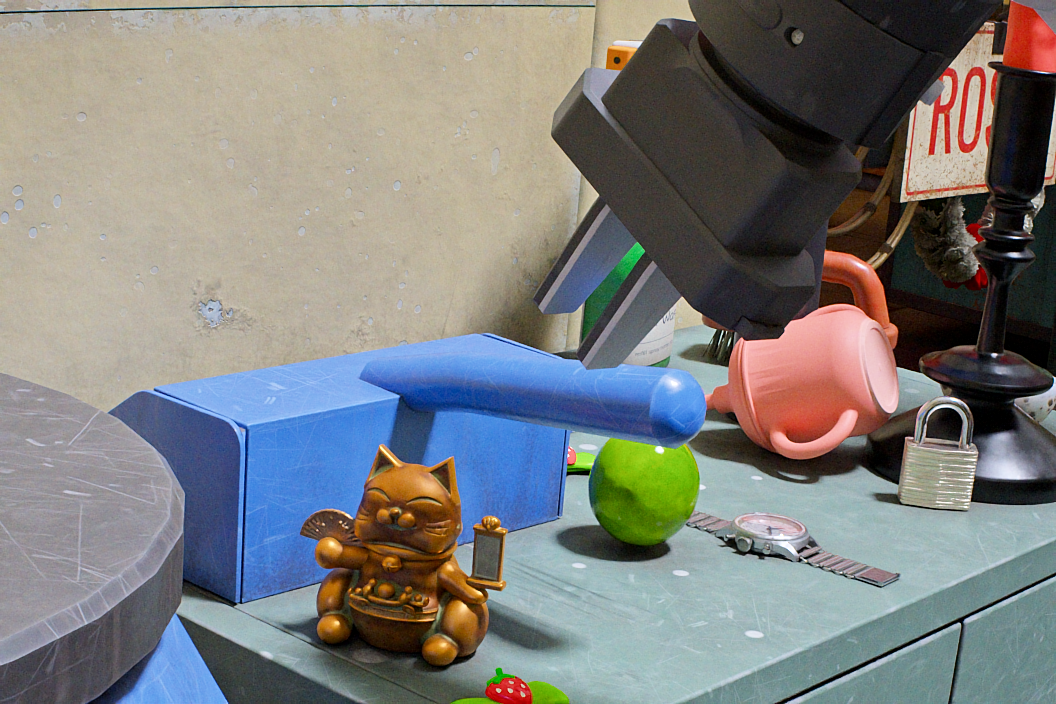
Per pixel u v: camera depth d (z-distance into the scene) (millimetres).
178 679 546
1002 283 1114
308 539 880
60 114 992
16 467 557
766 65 630
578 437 1153
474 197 1249
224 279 1109
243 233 1110
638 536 954
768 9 622
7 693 442
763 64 630
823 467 1136
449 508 808
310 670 799
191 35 1041
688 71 666
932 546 1016
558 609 887
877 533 1029
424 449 919
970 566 990
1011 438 1113
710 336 1432
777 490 1086
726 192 665
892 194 1564
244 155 1094
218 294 1109
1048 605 1065
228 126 1080
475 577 812
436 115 1202
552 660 830
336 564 823
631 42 1210
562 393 825
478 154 1241
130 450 584
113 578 484
